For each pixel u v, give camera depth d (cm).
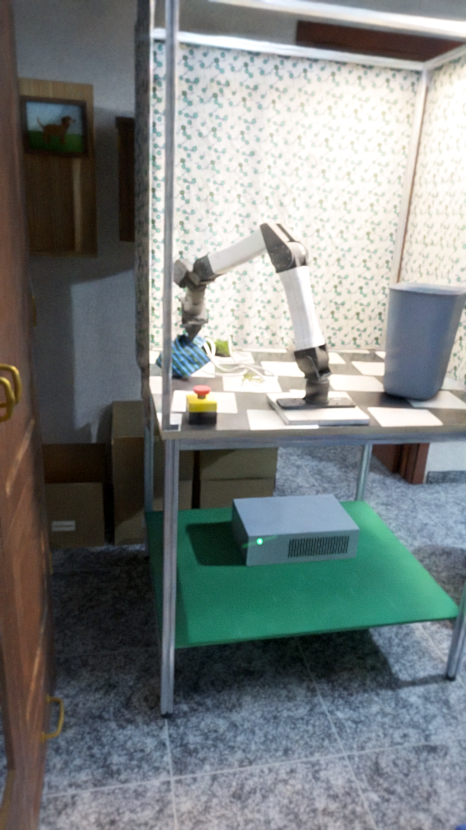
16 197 106.4
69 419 262.6
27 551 112.7
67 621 193.5
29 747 110.8
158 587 177.2
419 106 192.6
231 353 189.8
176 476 132.9
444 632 198.7
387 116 194.4
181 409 141.9
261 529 190.9
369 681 175.5
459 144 176.4
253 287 205.0
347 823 133.6
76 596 206.2
